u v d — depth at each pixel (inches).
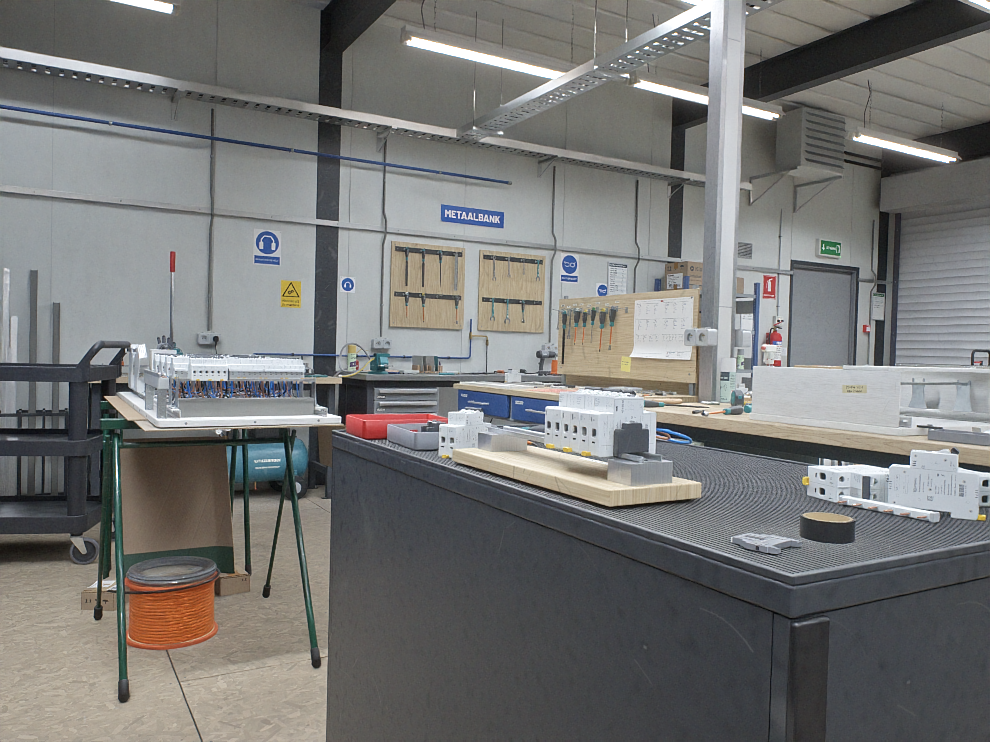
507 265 267.06
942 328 344.83
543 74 222.47
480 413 48.29
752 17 230.91
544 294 274.86
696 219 309.78
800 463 48.31
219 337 220.04
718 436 106.68
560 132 276.72
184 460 138.49
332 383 214.73
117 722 86.57
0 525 142.89
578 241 282.12
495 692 38.10
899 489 33.92
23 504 160.02
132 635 109.22
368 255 243.16
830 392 92.72
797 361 344.98
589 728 31.54
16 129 196.37
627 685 29.52
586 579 31.82
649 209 297.83
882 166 365.71
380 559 51.28
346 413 235.91
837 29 240.62
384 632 50.54
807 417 95.48
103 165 206.22
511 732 36.76
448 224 256.35
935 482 33.17
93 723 86.20
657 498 33.66
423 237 252.11
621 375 162.61
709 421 105.03
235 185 222.87
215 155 219.93
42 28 198.40
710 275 140.15
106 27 205.48
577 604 32.34
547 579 34.28
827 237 348.58
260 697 93.64
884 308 369.51
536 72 221.26
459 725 41.34
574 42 256.06
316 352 235.92
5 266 196.20
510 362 269.77
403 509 48.09
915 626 26.26
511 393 149.72
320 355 235.78
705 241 141.30
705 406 127.32
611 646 30.38
